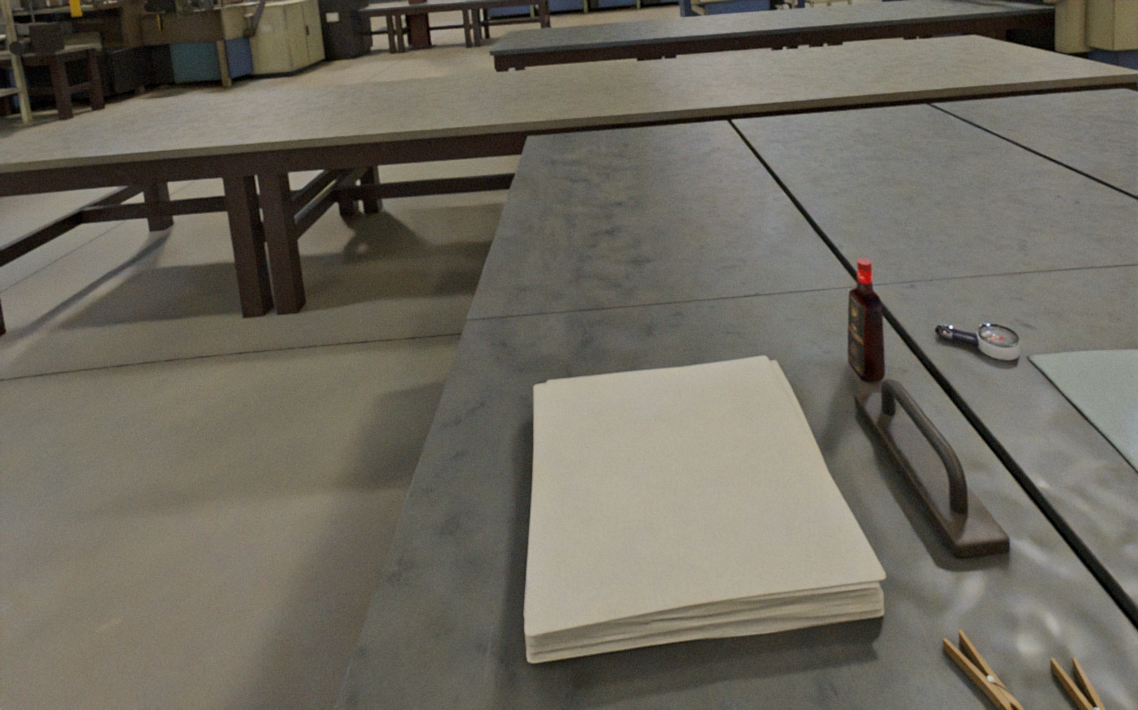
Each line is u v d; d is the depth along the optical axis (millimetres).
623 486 759
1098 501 755
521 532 759
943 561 693
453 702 600
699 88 3004
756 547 673
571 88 3212
